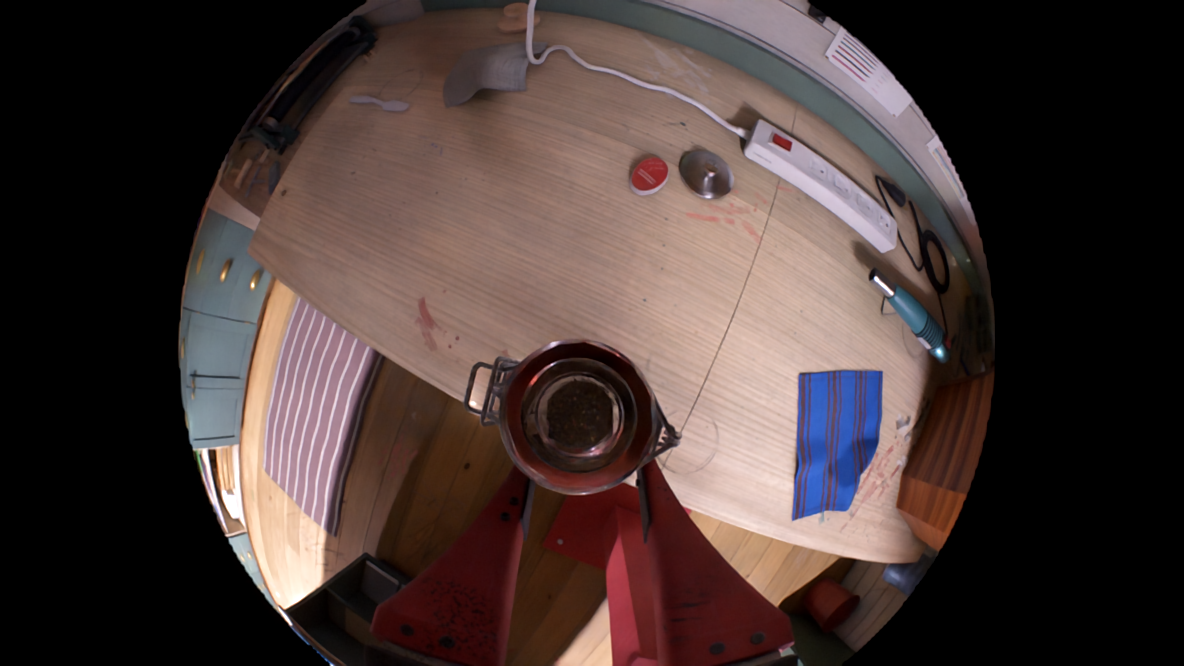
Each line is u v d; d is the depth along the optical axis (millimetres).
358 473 1292
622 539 972
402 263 420
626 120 428
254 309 1195
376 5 357
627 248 417
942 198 341
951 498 211
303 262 423
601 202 421
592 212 420
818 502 394
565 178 423
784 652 864
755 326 410
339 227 425
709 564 101
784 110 429
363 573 1146
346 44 402
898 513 389
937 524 229
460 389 410
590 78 433
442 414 1311
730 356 409
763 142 388
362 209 426
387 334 415
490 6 445
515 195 423
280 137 425
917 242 415
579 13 435
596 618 1247
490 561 102
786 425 403
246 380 1305
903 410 400
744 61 408
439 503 1284
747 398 406
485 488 1287
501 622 84
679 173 422
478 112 432
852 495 369
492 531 114
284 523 1275
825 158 424
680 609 86
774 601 1235
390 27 503
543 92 432
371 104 439
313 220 427
